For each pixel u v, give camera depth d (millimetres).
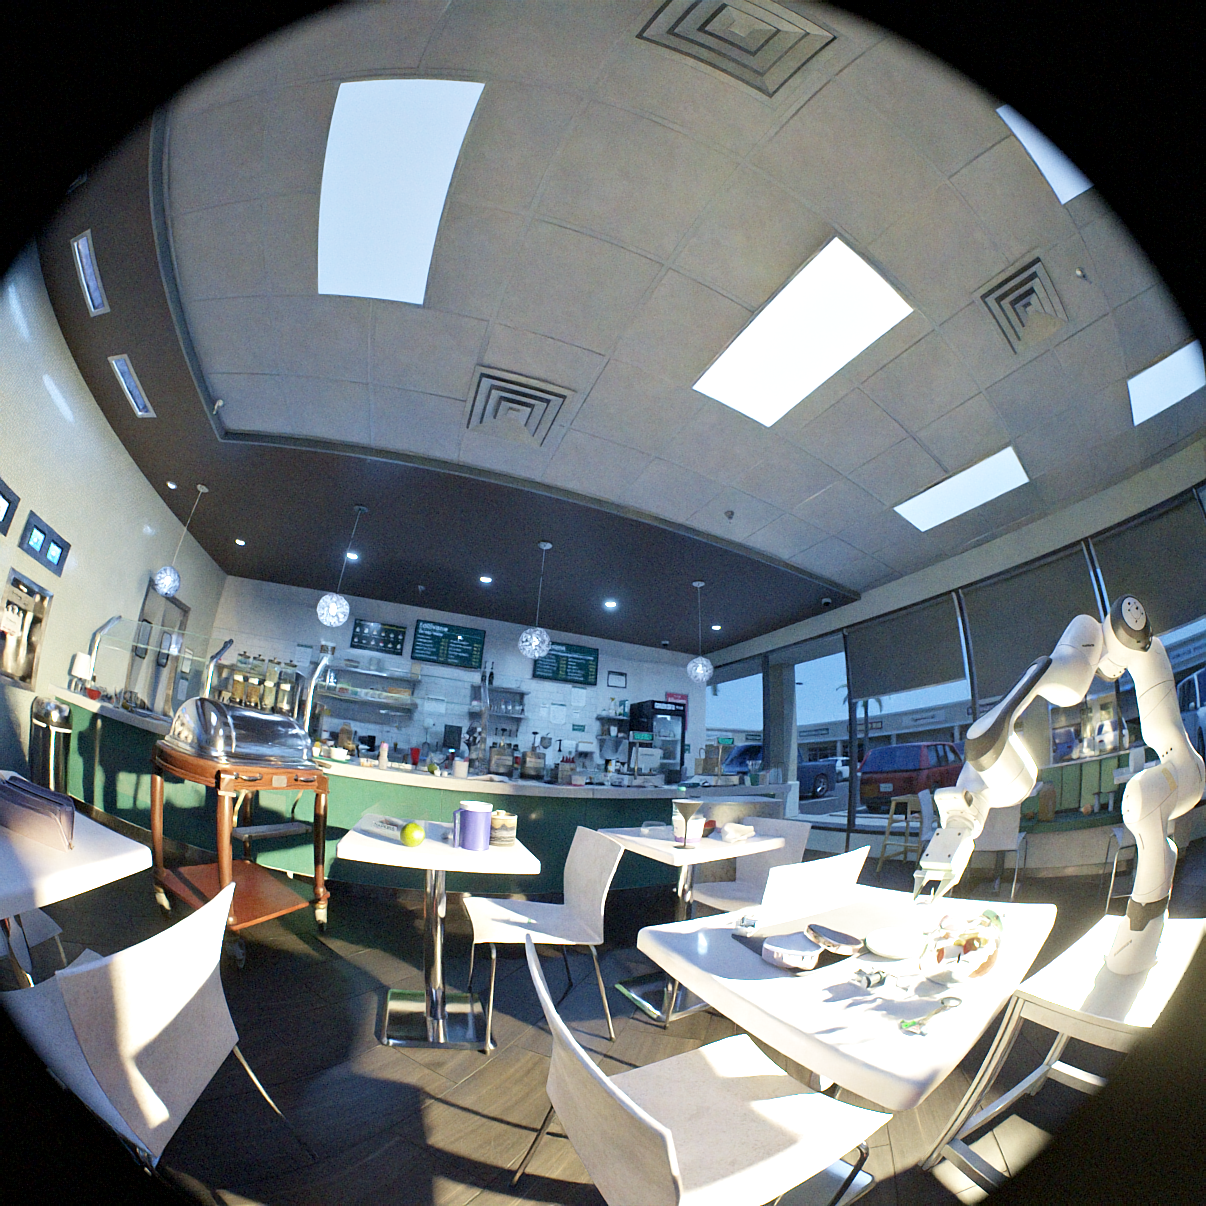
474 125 645
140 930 777
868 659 4086
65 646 1539
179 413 1747
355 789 2352
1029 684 444
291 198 754
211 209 589
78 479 1368
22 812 165
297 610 4954
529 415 2304
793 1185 148
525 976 1556
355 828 1161
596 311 1589
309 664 4881
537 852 2687
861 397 1796
